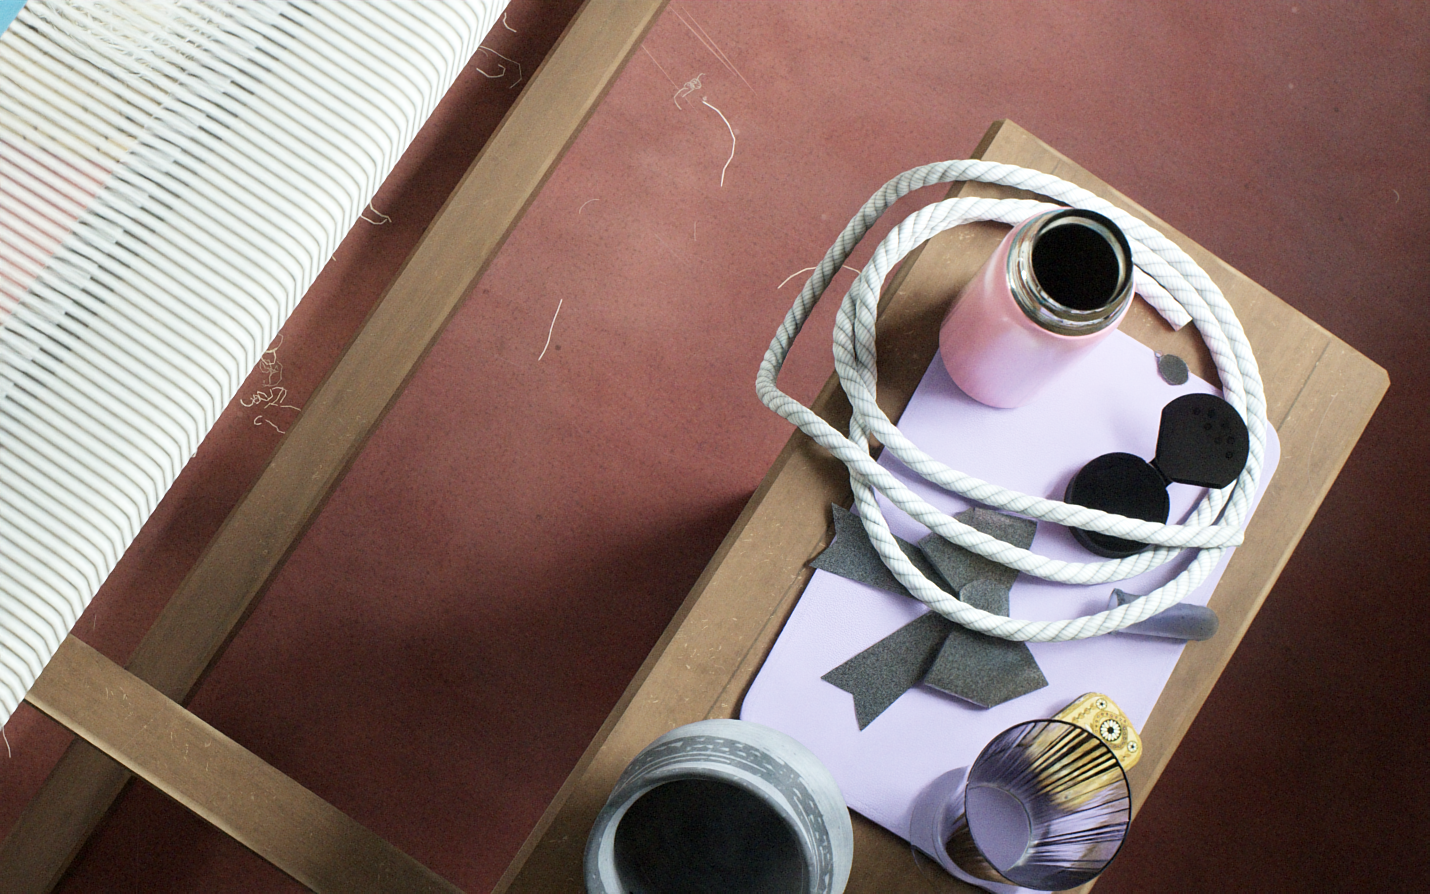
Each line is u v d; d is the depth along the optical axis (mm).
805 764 1448
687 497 2126
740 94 2183
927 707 1539
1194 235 2163
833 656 1544
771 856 1510
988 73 2186
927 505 1539
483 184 2086
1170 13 2196
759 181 2170
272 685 2100
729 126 2177
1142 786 1535
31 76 2179
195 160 1281
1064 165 1599
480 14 1300
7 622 1238
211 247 1268
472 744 2092
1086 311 1414
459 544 2119
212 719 2096
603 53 2105
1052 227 1436
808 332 2149
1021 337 1453
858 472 1546
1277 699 2098
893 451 1552
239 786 1708
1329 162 2174
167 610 2030
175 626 2027
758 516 1563
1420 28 2195
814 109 2181
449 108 2180
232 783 1708
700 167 2172
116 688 1728
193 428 1268
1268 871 2074
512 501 2125
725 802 1513
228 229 1270
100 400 1255
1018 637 1524
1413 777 2087
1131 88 2185
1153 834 2079
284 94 1281
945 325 1559
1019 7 2196
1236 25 2195
